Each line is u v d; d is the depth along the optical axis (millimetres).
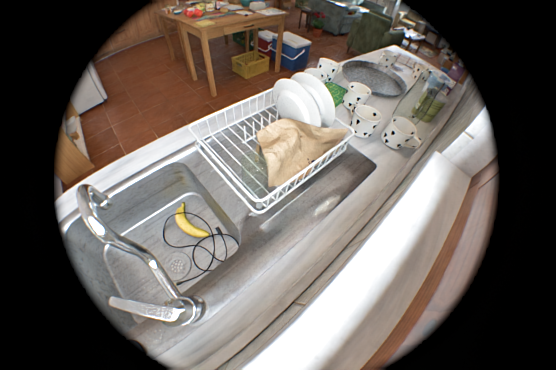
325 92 487
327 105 509
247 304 378
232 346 289
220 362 273
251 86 2344
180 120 1925
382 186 566
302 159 563
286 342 166
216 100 2143
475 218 181
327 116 537
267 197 414
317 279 358
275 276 412
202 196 675
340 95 808
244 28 1807
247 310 371
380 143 669
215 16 1735
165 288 322
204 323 350
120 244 259
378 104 806
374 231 238
